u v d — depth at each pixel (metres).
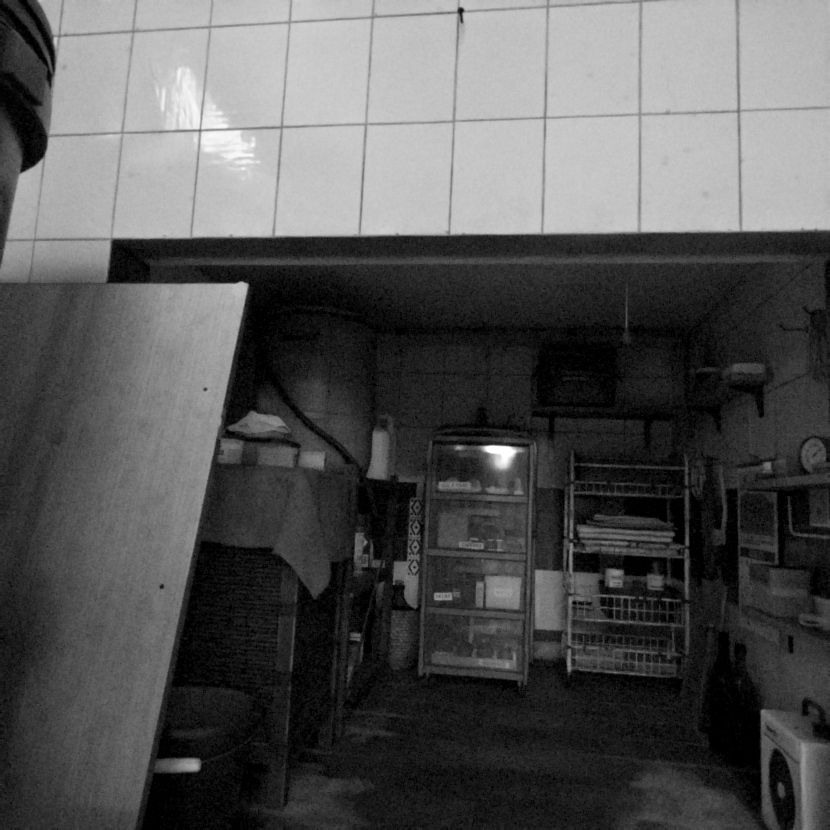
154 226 1.243
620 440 3.016
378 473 2.439
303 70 1.241
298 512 1.412
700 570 2.482
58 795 0.897
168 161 1.257
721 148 1.112
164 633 0.963
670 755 1.842
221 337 1.145
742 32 1.132
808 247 1.139
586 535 2.588
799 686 1.600
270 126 1.236
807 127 1.096
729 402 2.194
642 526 2.557
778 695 1.725
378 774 1.620
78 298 1.216
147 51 1.294
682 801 1.547
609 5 1.172
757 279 1.965
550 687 2.485
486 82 1.186
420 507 3.093
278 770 1.416
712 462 2.369
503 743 1.874
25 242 1.279
